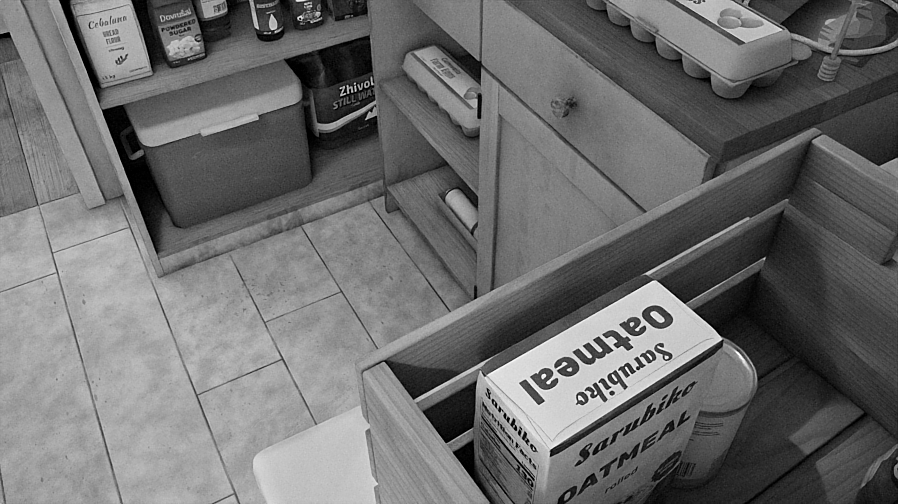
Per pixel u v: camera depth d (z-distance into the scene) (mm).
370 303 1918
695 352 462
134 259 2034
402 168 2073
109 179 2169
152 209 2056
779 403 688
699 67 941
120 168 1741
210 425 1673
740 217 628
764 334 744
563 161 1185
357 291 1947
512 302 509
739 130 885
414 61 1790
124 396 1728
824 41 1022
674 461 555
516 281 508
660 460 532
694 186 936
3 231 2115
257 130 1919
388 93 1829
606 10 1089
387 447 478
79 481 1581
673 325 476
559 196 1250
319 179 2139
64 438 1653
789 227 669
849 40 1023
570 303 554
